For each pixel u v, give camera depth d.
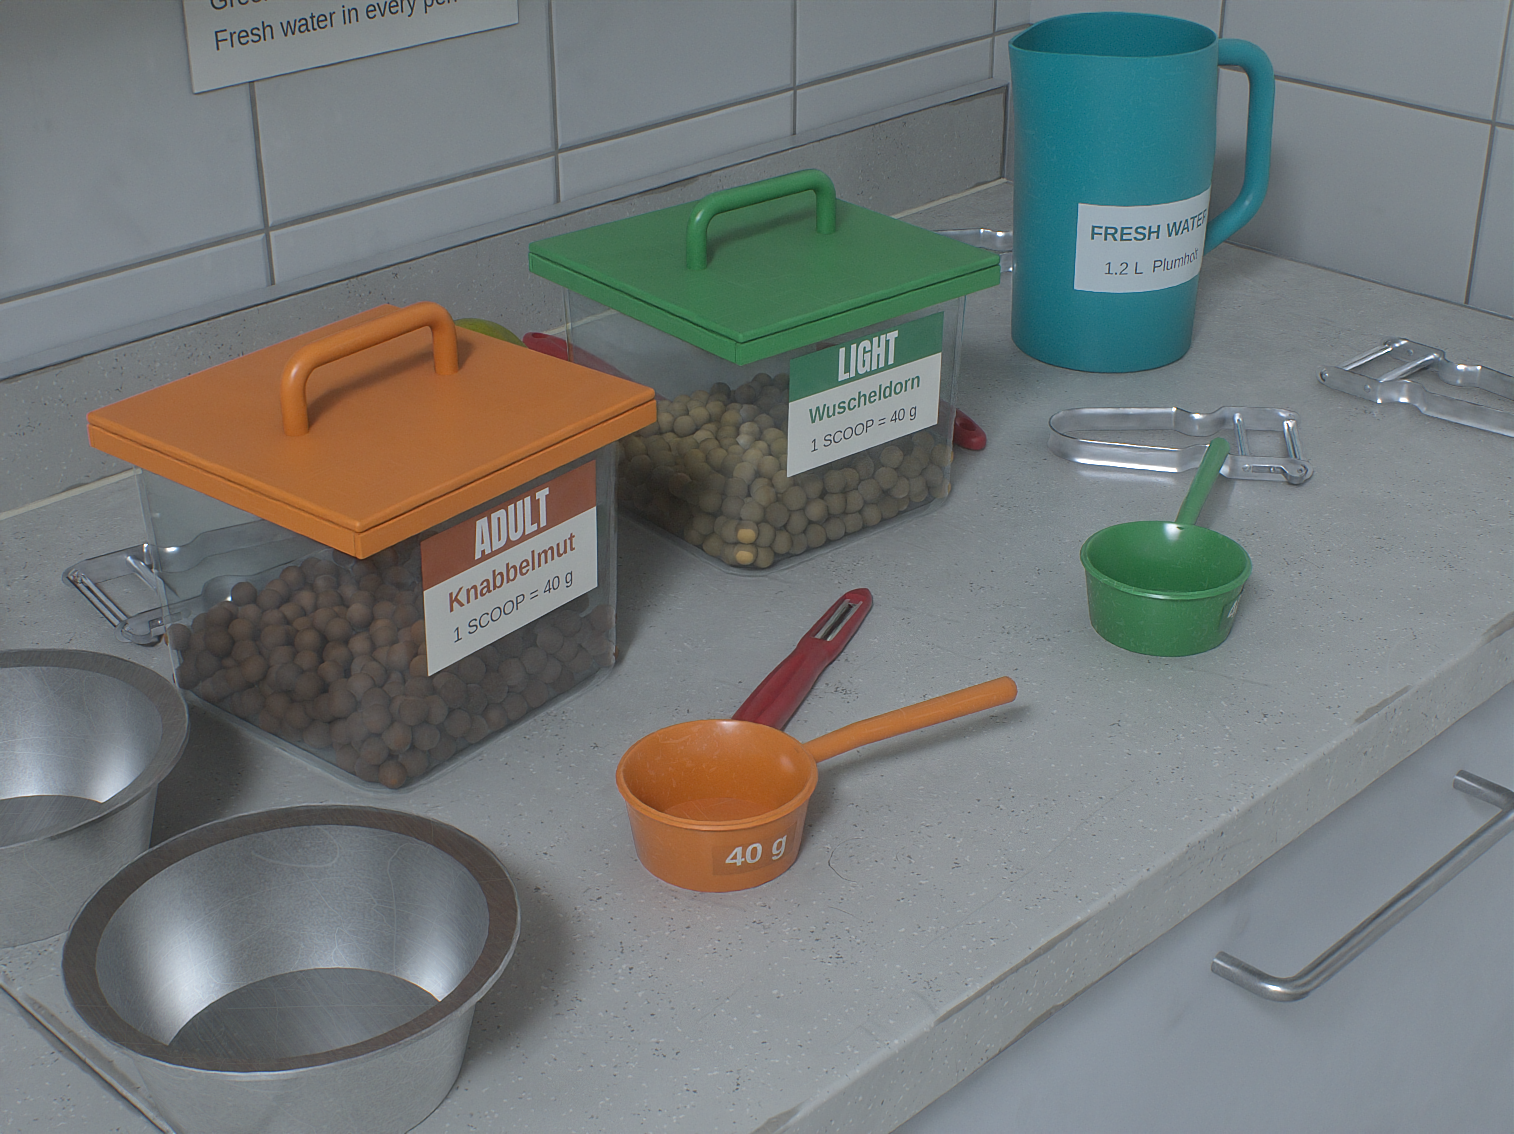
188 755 0.891
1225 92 1.475
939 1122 0.806
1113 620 0.962
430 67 1.210
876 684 0.941
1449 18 1.345
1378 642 0.973
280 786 0.870
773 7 1.384
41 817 0.847
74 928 0.698
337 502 0.798
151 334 1.113
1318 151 1.440
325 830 0.753
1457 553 1.050
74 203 1.083
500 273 1.267
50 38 1.047
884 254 1.040
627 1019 0.742
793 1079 0.715
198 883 0.739
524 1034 0.735
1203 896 0.857
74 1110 0.702
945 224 1.490
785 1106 0.703
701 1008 0.747
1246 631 0.982
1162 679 0.944
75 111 1.068
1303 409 1.206
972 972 0.764
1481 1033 1.199
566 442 0.860
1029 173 1.225
